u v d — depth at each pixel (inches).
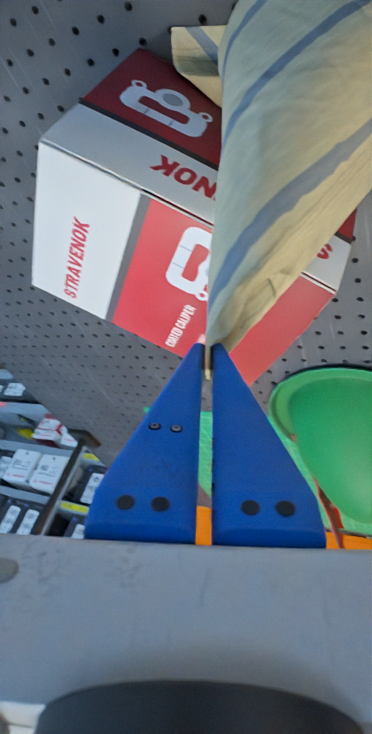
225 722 2.04
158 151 10.53
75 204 10.71
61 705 2.38
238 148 8.36
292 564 3.43
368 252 15.74
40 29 12.93
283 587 3.26
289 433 27.33
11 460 86.71
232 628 3.01
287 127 7.89
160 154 10.50
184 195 10.12
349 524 36.83
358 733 2.37
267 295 7.79
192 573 3.38
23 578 3.33
